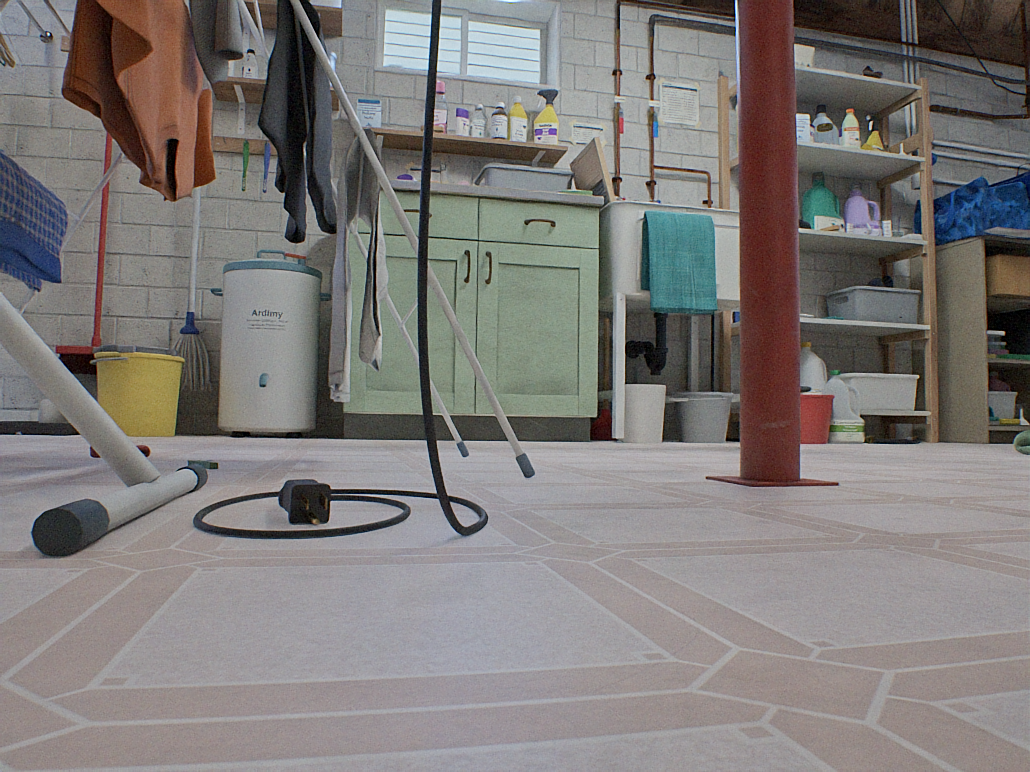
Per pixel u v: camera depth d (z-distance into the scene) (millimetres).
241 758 161
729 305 2912
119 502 465
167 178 1224
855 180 3594
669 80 3399
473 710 192
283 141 1001
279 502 602
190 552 404
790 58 964
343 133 3060
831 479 1025
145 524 501
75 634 246
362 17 3100
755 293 950
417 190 2564
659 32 3398
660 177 3362
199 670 216
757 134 958
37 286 1231
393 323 2545
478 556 414
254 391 2516
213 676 212
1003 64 3847
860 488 882
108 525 429
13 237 1036
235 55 1336
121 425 2356
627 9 3369
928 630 269
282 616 280
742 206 975
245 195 2960
